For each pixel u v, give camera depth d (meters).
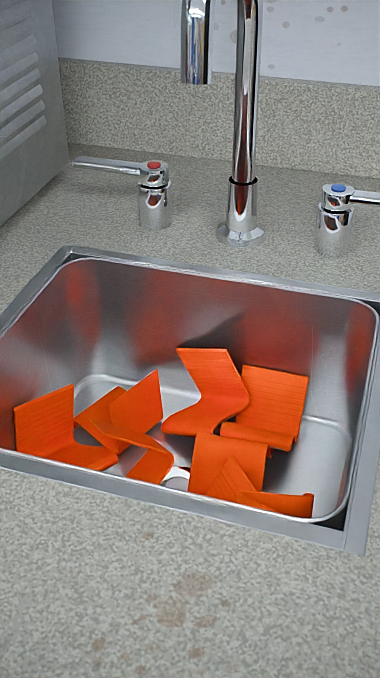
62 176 0.850
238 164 0.682
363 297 0.644
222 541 0.438
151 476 0.606
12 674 0.373
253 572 0.421
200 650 0.383
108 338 0.755
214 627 0.393
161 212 0.734
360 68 0.794
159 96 0.859
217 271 0.680
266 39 0.805
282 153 0.854
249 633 0.391
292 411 0.709
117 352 0.763
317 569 0.422
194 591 0.411
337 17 0.771
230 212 0.711
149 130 0.888
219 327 0.704
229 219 0.716
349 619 0.397
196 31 0.472
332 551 0.432
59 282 0.689
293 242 0.725
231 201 0.704
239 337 0.704
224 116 0.849
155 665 0.377
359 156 0.829
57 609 0.402
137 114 0.880
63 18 0.860
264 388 0.714
